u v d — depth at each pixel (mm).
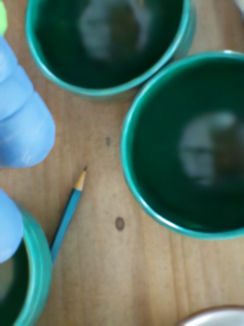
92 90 358
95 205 422
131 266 406
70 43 419
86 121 435
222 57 338
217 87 374
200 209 373
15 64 97
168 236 401
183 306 390
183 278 393
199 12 419
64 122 440
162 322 393
